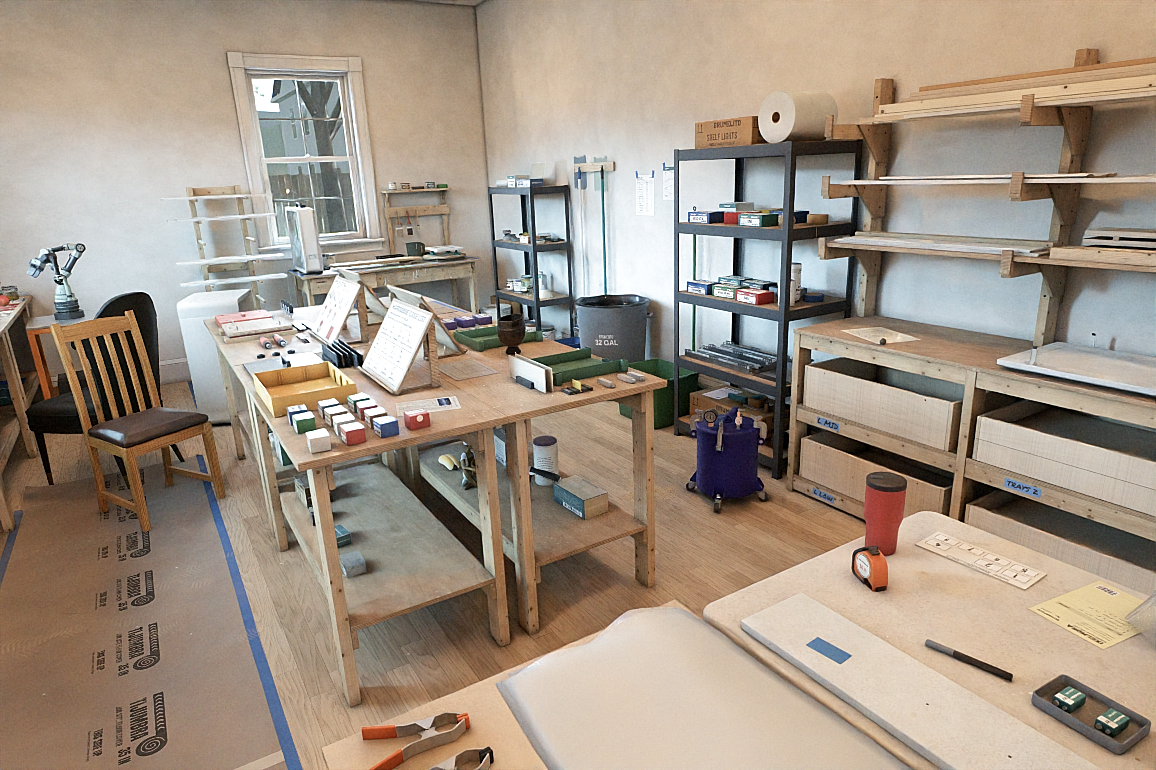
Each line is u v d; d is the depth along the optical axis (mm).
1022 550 1599
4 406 4705
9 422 4370
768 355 4194
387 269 6266
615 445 4376
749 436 3418
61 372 5768
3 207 5347
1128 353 2667
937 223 3336
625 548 3184
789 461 3638
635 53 4953
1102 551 2614
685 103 4622
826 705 1175
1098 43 2676
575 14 5467
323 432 2098
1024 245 2802
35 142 5359
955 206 3249
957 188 3227
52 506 3851
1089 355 2662
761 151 3485
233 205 6139
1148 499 2317
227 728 2225
